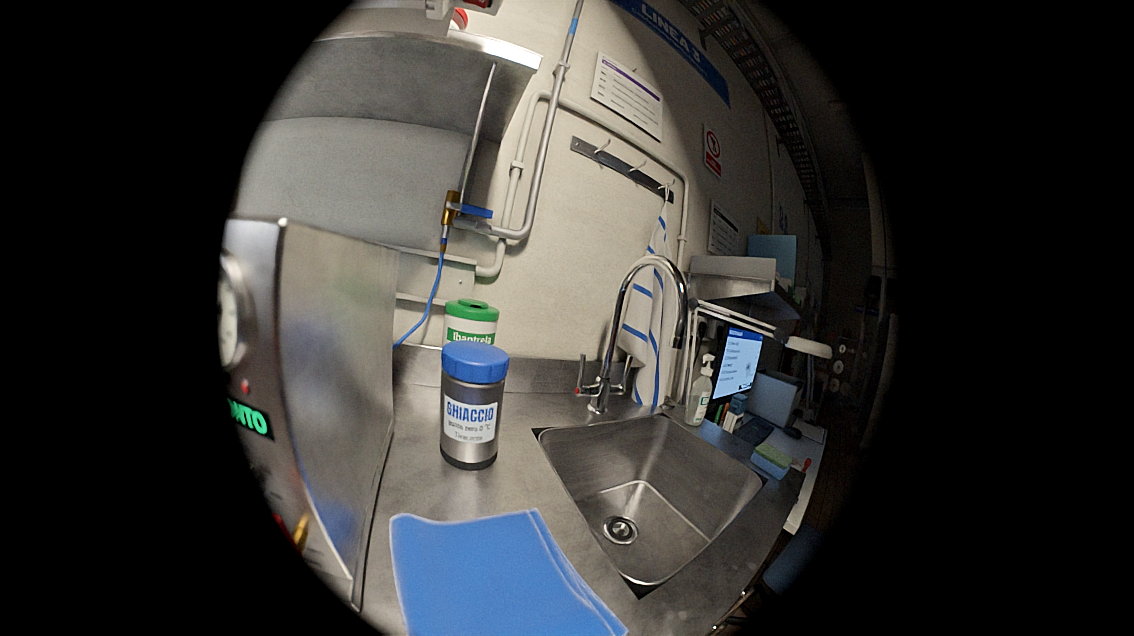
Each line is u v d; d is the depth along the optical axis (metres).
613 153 0.643
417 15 0.146
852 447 1.387
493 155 0.512
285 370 0.065
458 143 0.474
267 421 0.054
